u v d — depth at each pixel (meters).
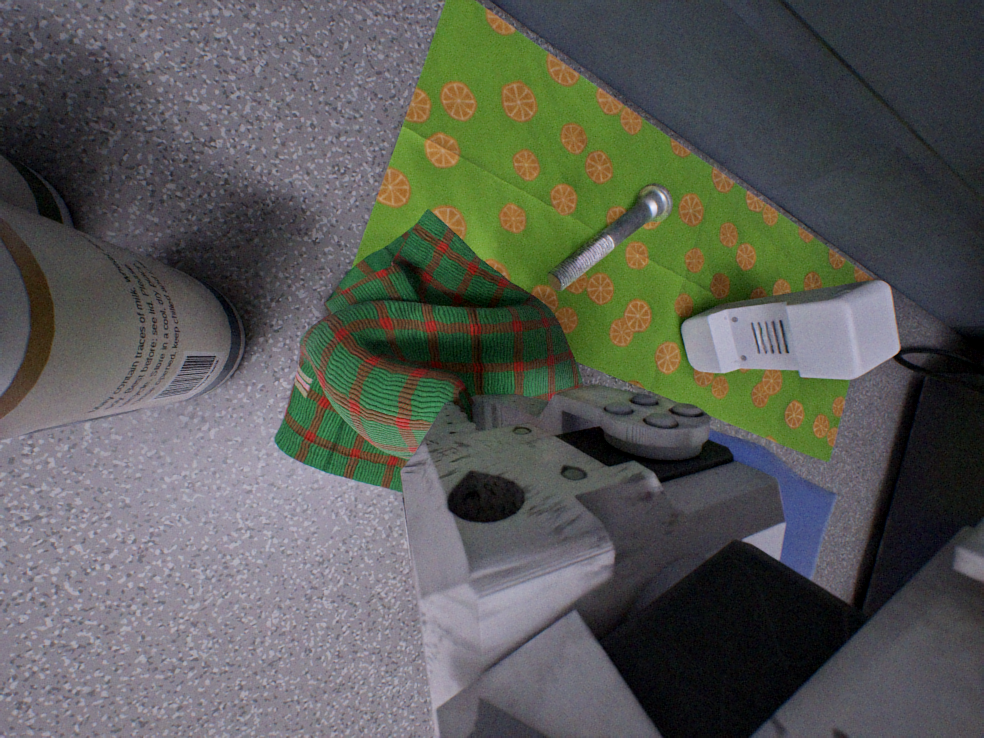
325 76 0.216
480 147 0.247
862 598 0.414
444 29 0.235
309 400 0.219
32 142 0.177
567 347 0.236
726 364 0.280
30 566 0.186
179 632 0.208
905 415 0.423
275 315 0.214
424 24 0.232
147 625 0.203
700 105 0.271
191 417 0.204
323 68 0.215
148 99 0.191
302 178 0.215
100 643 0.197
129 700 0.202
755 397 0.343
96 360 0.107
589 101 0.271
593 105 0.272
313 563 0.229
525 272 0.262
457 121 0.241
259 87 0.206
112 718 0.200
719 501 0.051
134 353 0.121
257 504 0.217
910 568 0.371
